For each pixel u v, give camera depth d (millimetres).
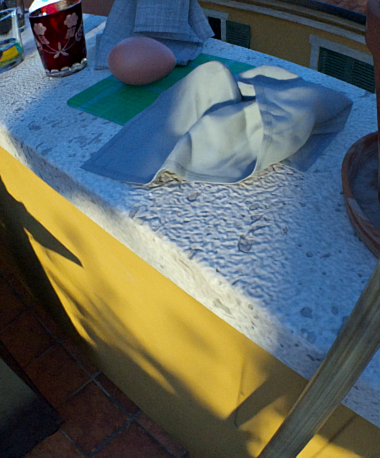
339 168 341
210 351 435
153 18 476
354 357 191
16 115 442
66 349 1384
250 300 259
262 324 261
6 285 1587
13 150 445
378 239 252
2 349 1015
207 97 379
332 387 203
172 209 316
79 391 1273
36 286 1234
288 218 303
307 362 248
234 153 353
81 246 553
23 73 532
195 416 709
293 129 327
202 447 898
